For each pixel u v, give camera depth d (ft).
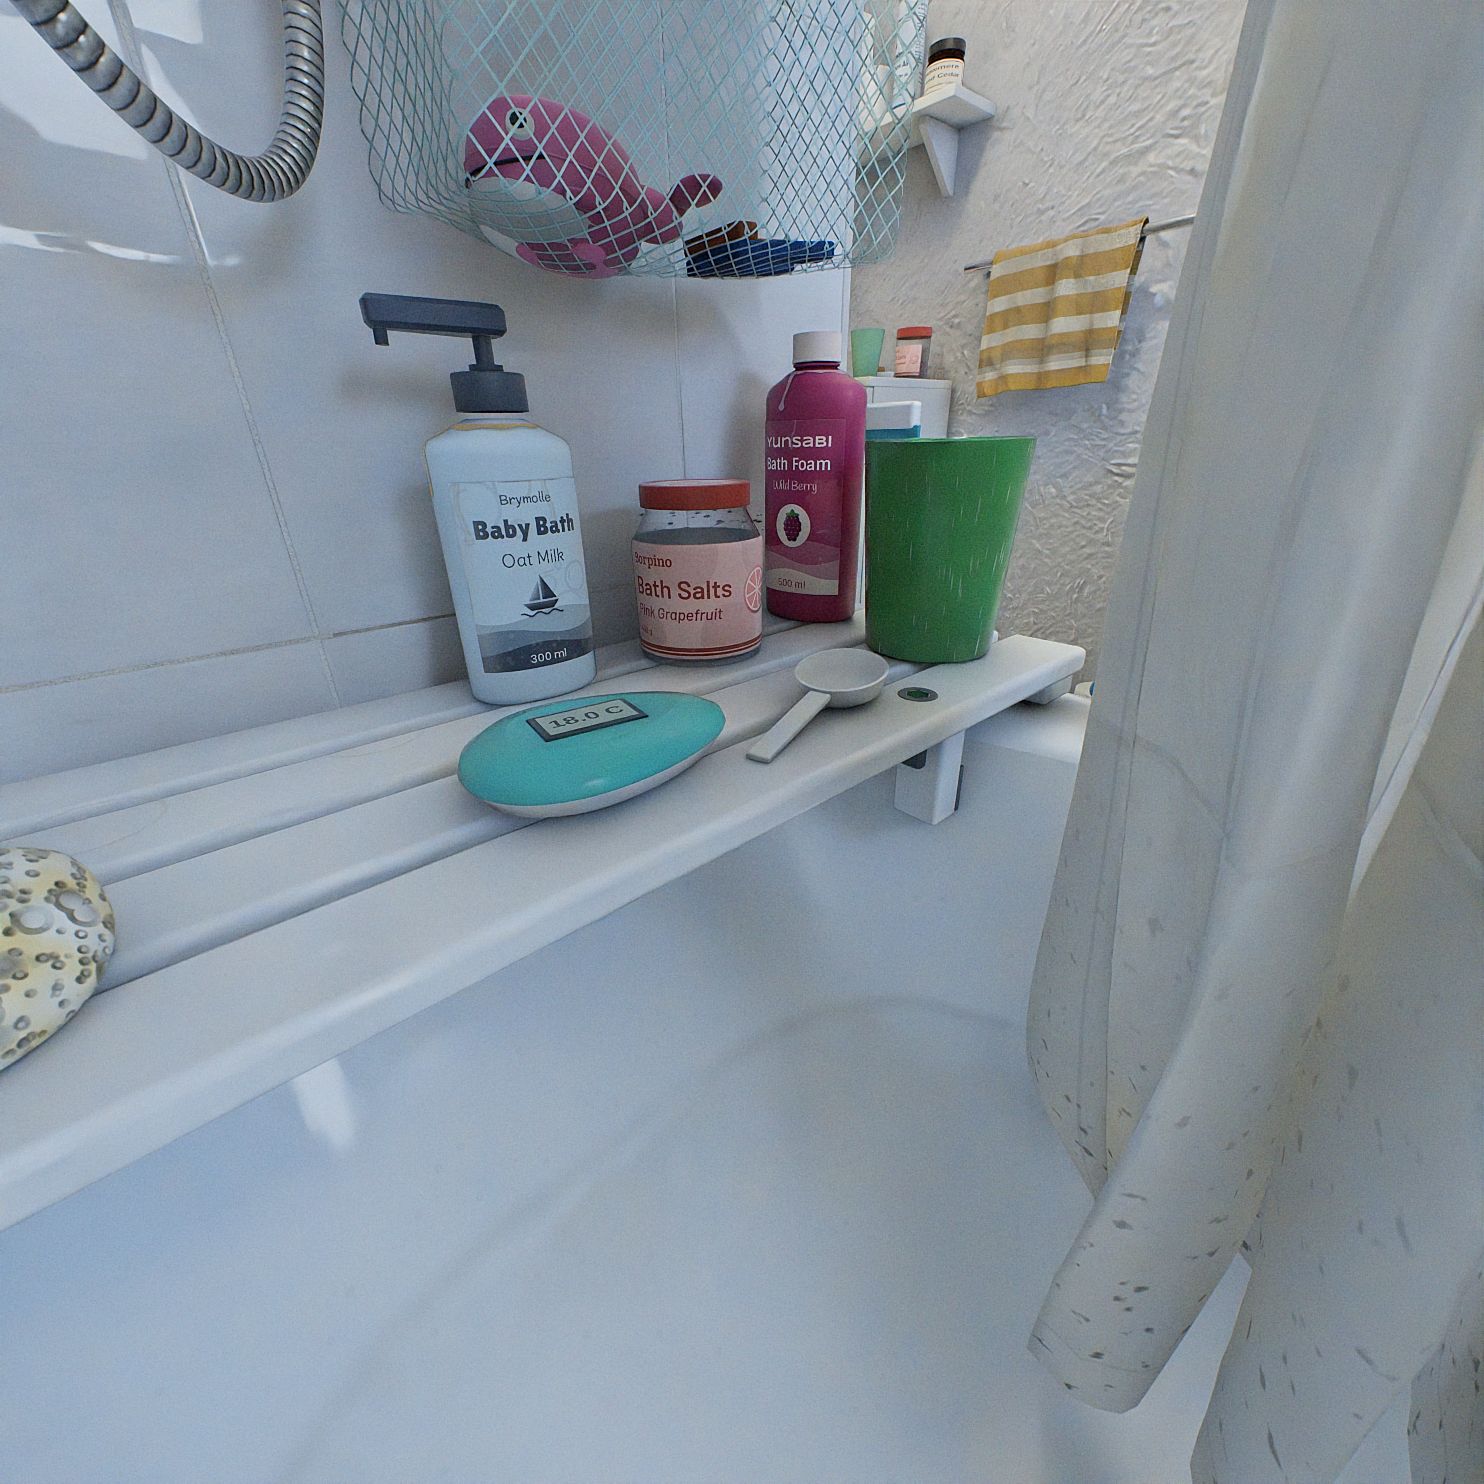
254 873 0.726
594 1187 1.121
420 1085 1.036
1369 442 0.421
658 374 1.438
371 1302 0.923
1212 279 0.743
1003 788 1.335
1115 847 0.831
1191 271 0.648
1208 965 0.583
